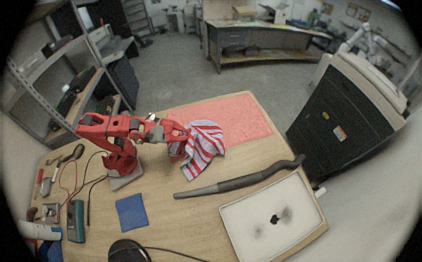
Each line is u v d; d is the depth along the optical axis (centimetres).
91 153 44.8
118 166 36.9
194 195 35.6
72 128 54.2
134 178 39.0
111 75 124.7
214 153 43.1
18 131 26.0
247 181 36.4
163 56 293.3
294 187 36.7
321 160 97.0
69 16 83.3
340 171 100.0
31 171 31.9
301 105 183.3
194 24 377.2
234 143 47.0
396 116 30.5
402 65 118.0
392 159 29.2
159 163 43.2
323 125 88.6
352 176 59.1
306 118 106.4
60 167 39.3
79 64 89.7
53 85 58.7
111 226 29.4
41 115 46.8
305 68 257.8
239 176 40.4
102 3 157.9
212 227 31.8
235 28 161.5
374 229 12.0
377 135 44.6
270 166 39.4
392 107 32.1
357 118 57.2
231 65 249.4
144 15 389.1
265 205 34.4
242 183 36.2
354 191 38.5
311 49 354.4
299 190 36.0
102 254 22.9
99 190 36.0
